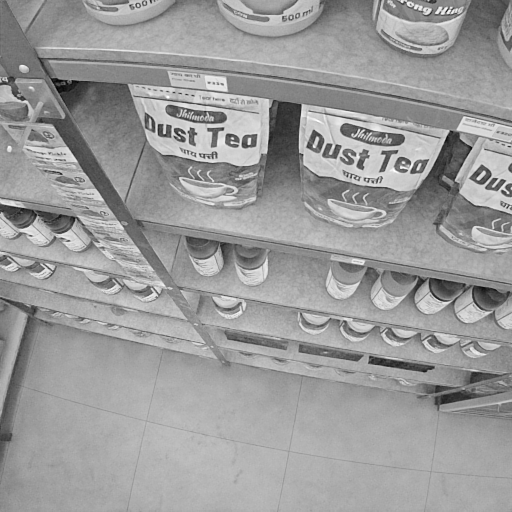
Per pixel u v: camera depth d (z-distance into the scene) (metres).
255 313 1.180
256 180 0.535
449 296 0.720
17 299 1.562
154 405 1.907
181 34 0.313
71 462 1.821
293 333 1.160
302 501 1.755
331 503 1.748
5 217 0.779
